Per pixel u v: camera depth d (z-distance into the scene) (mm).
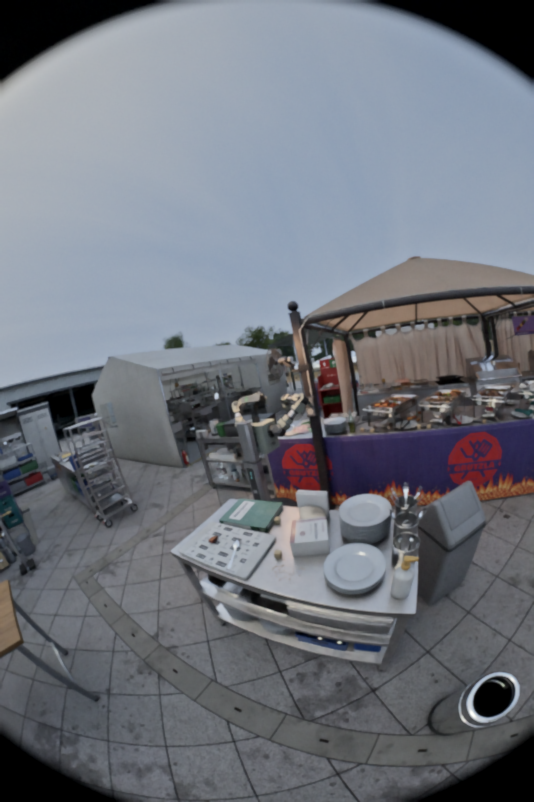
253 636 1112
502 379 2701
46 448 6038
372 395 3987
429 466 1907
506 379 2658
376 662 650
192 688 684
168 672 784
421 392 3548
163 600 1467
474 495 977
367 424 2438
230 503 1522
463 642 584
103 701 403
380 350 4480
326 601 659
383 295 1898
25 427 5390
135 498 3554
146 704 493
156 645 1001
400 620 529
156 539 2384
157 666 819
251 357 7329
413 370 4236
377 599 601
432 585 962
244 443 2024
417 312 3614
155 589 1595
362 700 502
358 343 4561
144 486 4025
